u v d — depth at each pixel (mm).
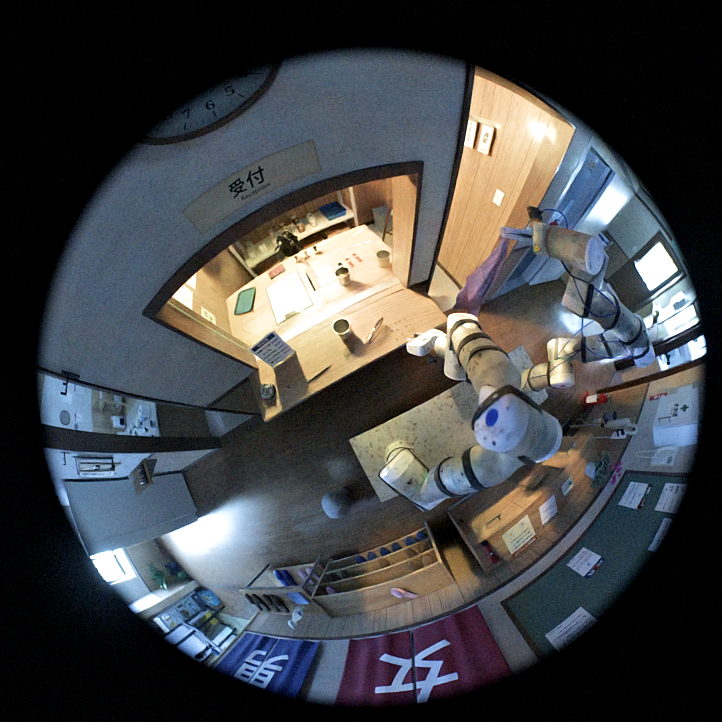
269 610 795
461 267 1730
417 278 940
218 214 250
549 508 770
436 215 566
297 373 915
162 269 259
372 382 1830
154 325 355
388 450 943
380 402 1786
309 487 1658
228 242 331
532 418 238
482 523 1005
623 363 1379
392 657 288
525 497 911
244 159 173
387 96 114
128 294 218
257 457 1750
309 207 1683
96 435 391
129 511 641
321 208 1730
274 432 1795
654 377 581
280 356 898
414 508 1550
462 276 1806
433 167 354
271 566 1441
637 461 429
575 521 605
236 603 1208
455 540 1325
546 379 657
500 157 533
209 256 328
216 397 927
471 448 396
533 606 280
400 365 1844
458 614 489
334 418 1785
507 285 1963
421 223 586
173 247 240
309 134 181
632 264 1038
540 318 1841
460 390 983
